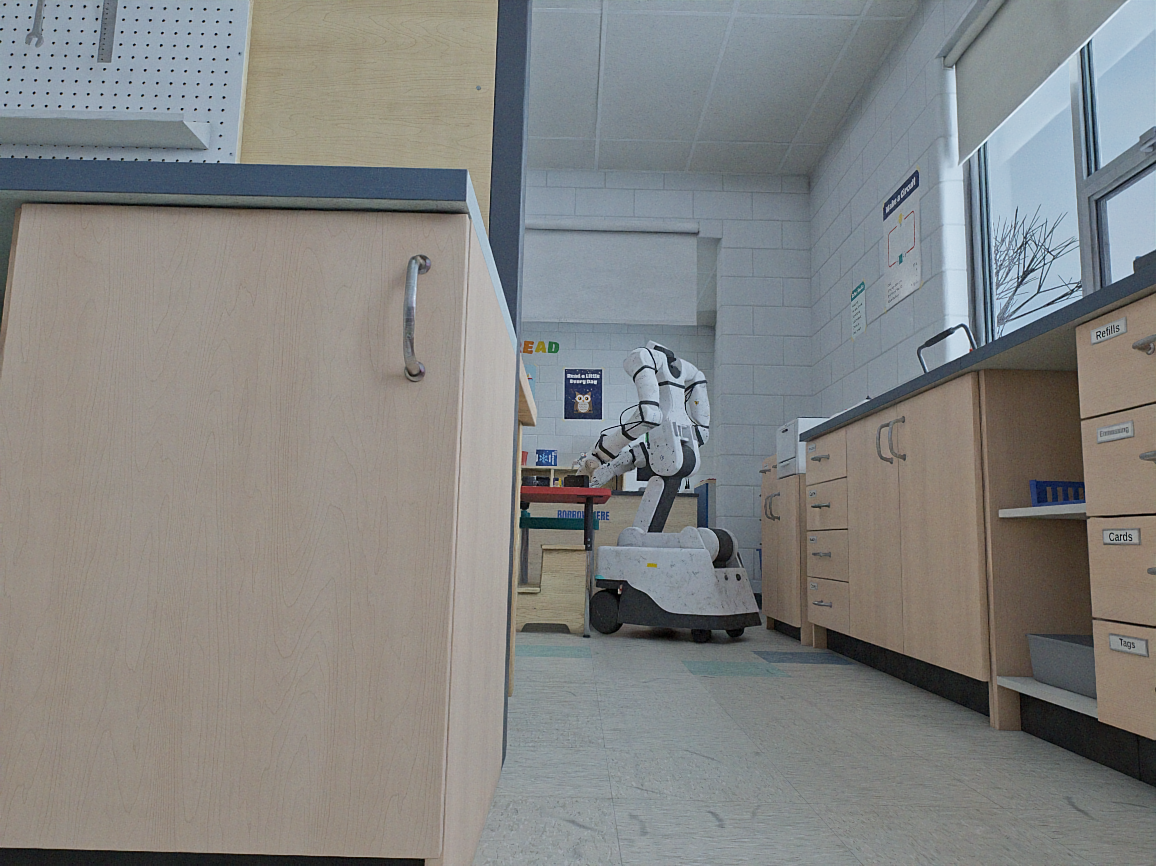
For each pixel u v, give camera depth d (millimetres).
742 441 5229
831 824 1158
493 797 1241
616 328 9228
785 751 1565
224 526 777
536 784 1313
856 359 4450
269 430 789
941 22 3487
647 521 3623
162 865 802
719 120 4782
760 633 3680
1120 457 1388
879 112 4195
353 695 756
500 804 1209
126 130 1425
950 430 2024
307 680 758
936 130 3511
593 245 5394
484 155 1519
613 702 2003
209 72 1508
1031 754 1590
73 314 804
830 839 1098
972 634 1887
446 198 794
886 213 4059
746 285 5366
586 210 5433
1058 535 1855
